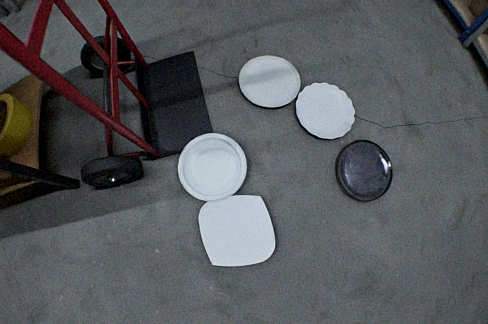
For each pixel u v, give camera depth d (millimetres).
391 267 693
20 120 555
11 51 194
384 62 867
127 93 840
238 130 801
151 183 764
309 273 698
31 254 700
